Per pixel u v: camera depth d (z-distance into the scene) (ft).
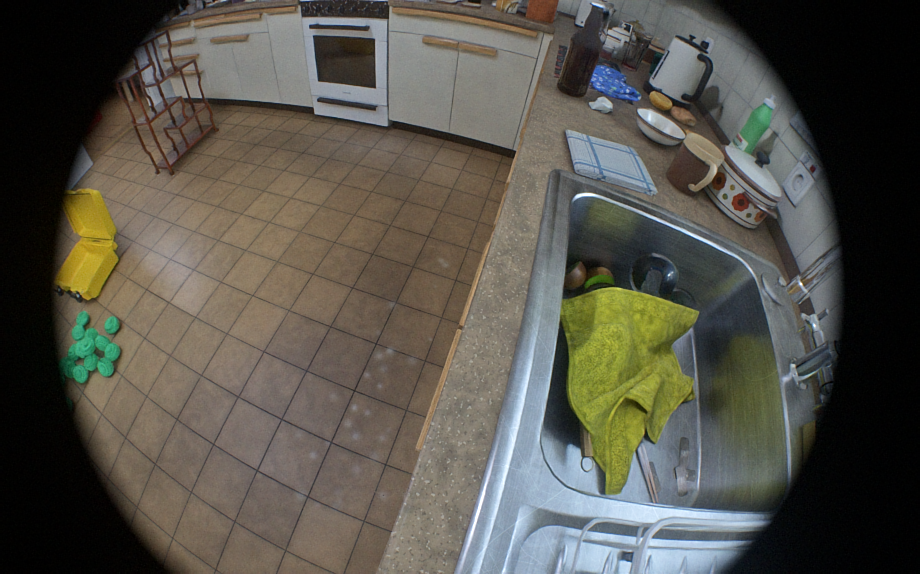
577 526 0.734
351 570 2.588
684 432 1.434
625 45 3.249
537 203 1.426
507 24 4.329
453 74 5.362
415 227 5.226
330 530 2.795
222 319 3.956
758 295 1.324
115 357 3.258
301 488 2.994
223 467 2.951
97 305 3.711
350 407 3.569
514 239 1.281
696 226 1.505
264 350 3.807
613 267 1.812
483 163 6.450
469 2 4.680
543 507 0.749
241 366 3.646
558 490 0.777
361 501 3.012
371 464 3.246
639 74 3.236
